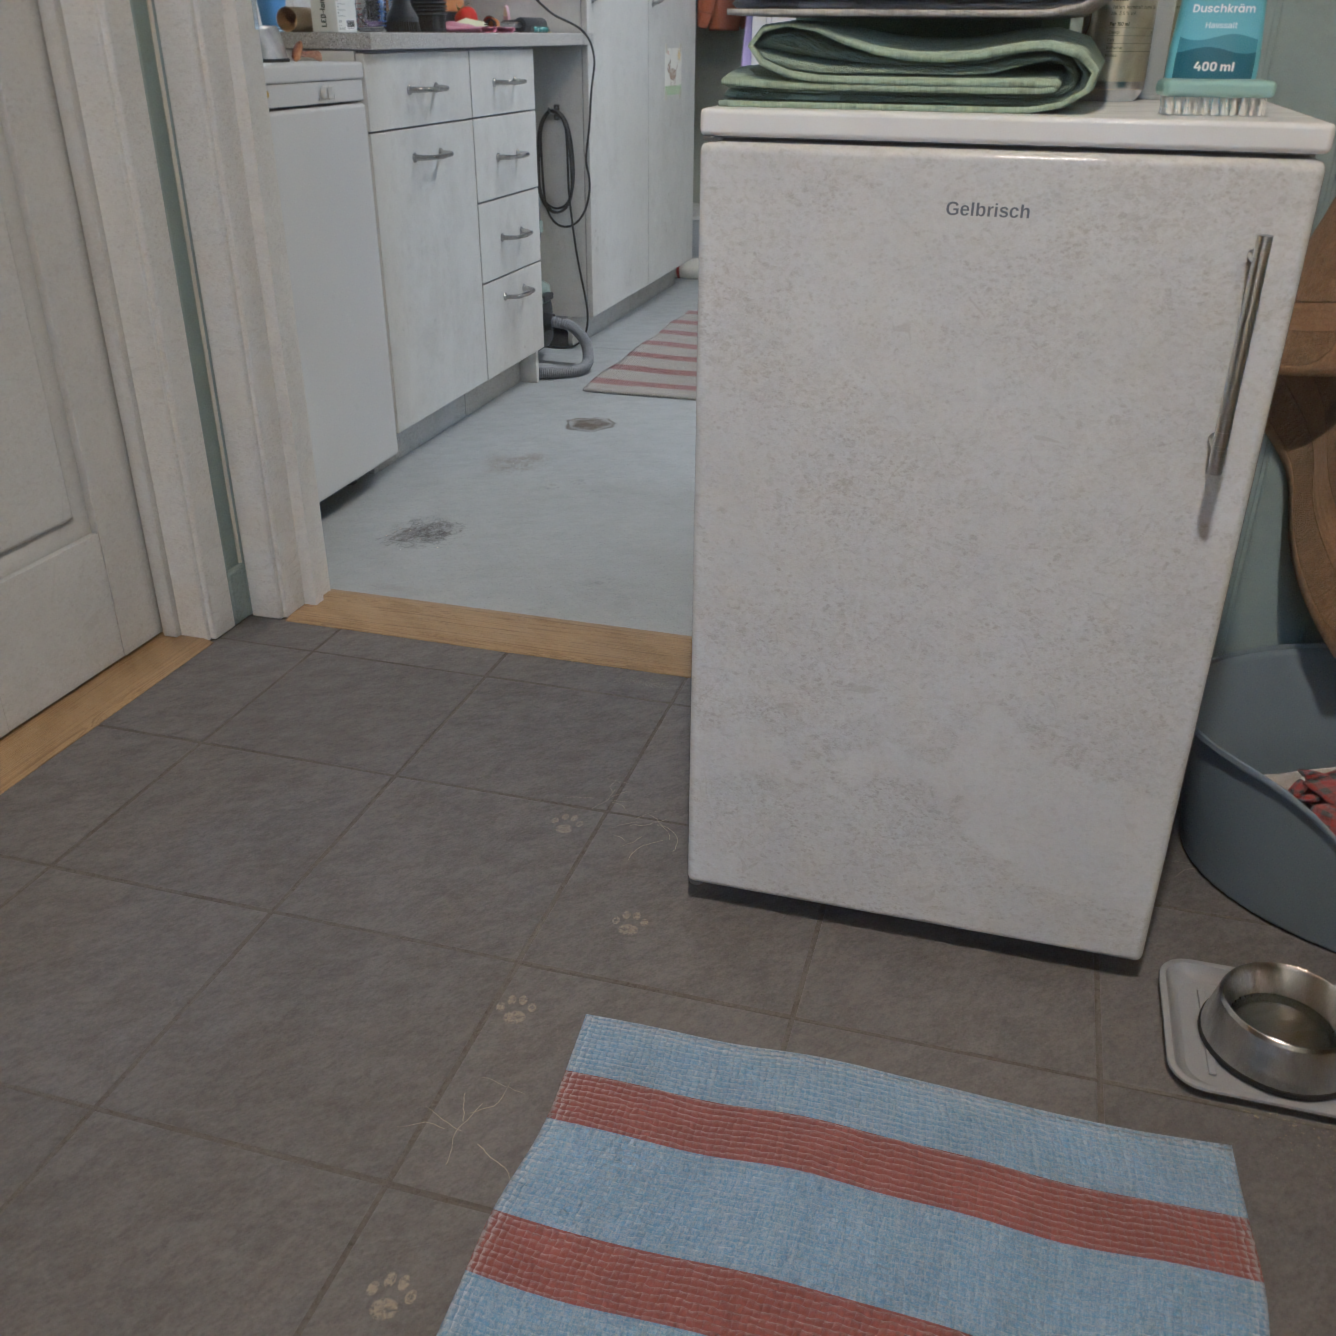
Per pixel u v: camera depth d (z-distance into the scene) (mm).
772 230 1081
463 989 1313
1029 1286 1001
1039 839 1273
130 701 1866
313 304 2346
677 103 4451
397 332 2694
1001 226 1029
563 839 1558
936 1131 1137
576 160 3692
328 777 1682
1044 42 991
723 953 1368
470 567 2342
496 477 2813
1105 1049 1244
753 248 1092
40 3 1630
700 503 1213
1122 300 1028
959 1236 1042
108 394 1861
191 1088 1188
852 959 1361
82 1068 1210
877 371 1109
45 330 1742
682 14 4367
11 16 1599
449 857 1522
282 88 2168
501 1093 1186
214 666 1971
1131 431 1072
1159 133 970
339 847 1539
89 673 1903
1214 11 1055
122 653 1970
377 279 2562
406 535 2487
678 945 1380
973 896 1326
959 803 1281
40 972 1332
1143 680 1167
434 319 2854
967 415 1104
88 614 1884
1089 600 1148
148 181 1754
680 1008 1291
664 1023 1271
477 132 2939
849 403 1129
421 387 2836
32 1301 989
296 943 1377
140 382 1863
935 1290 998
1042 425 1090
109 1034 1251
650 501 2678
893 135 1023
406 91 2594
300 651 2021
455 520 2565
